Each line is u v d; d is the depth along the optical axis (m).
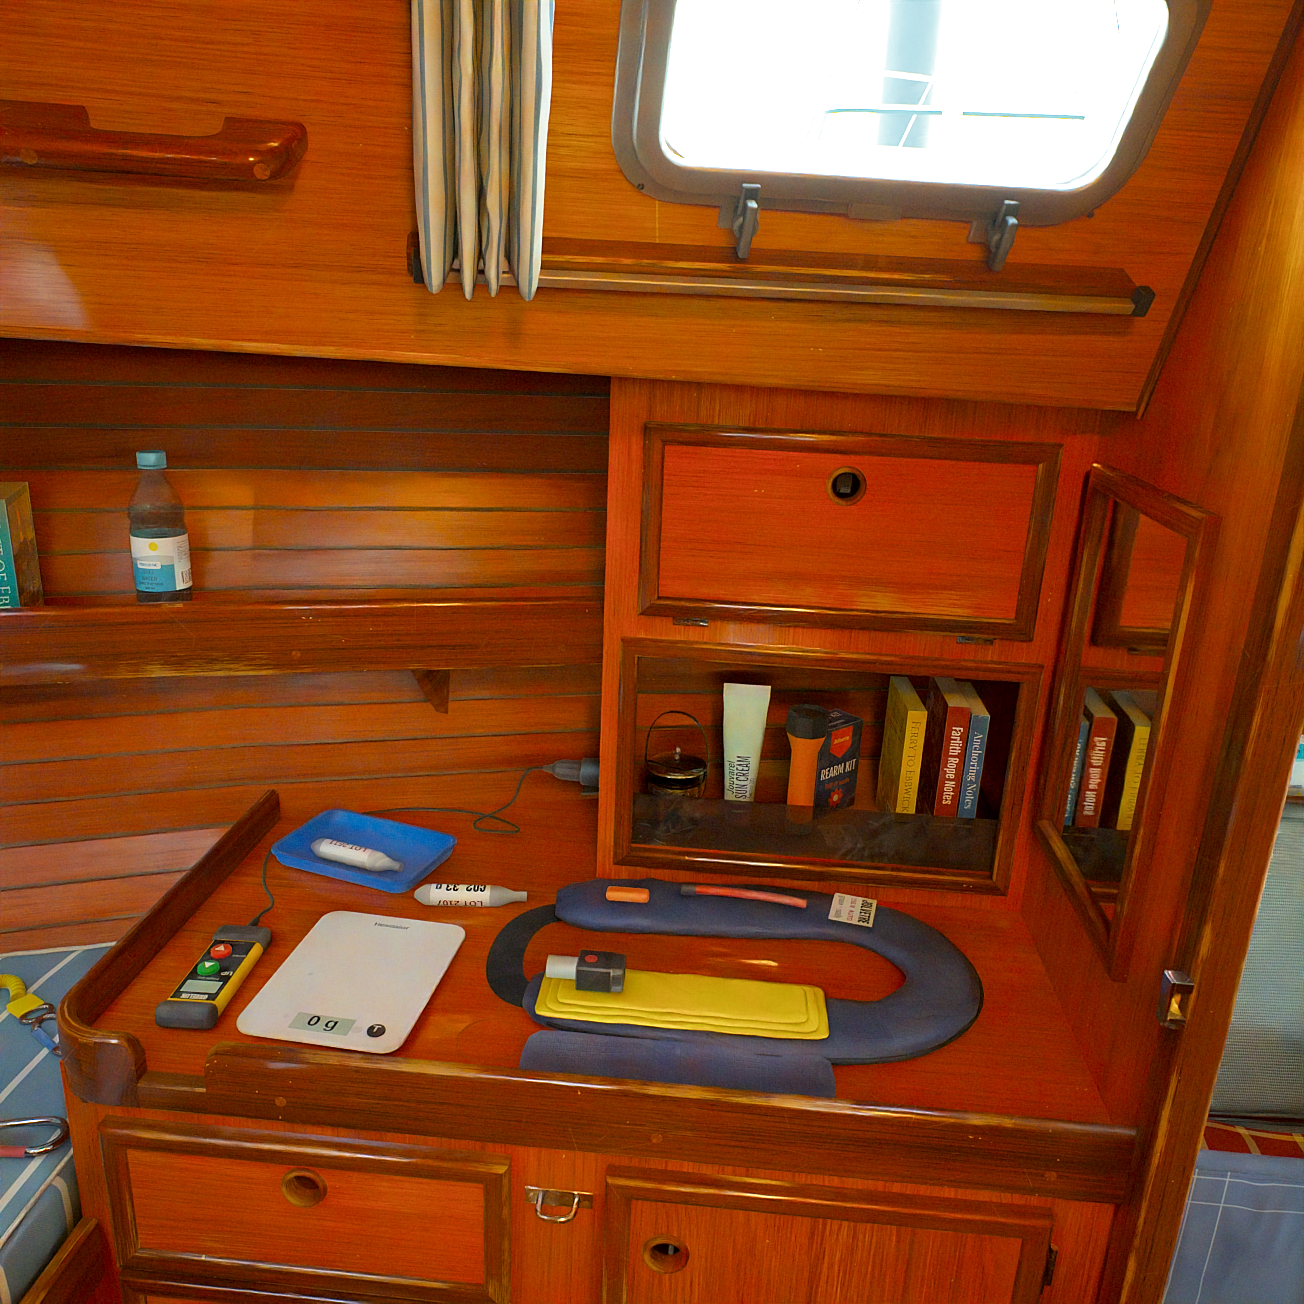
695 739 1.617
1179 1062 0.855
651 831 1.413
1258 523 0.795
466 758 1.550
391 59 0.735
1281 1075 1.521
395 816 1.514
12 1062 1.170
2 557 1.221
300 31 0.713
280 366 1.447
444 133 0.689
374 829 1.459
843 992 1.171
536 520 1.535
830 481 1.185
